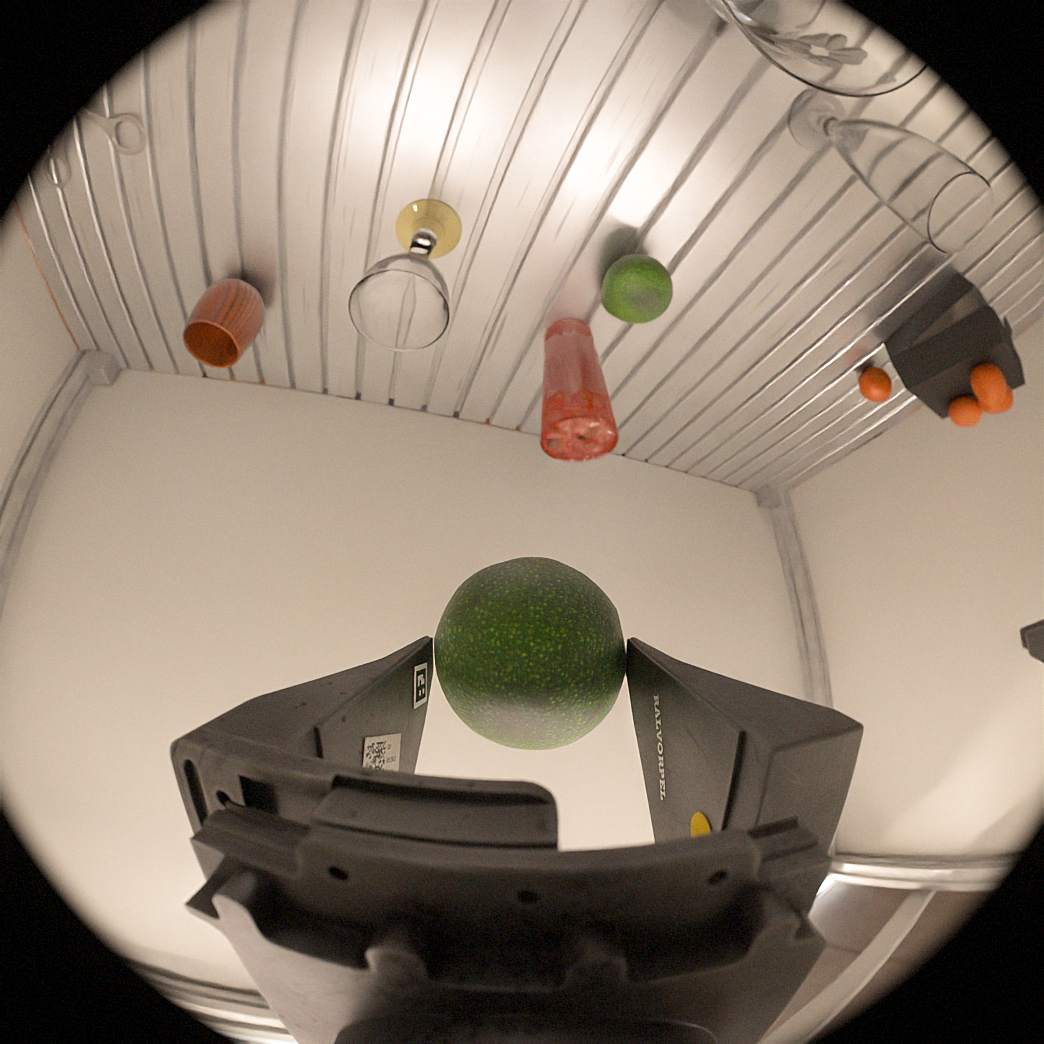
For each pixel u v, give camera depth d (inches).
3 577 8.55
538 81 7.75
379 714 3.13
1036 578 10.75
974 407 12.23
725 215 11.21
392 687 3.46
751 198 10.37
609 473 25.07
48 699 8.45
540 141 9.36
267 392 18.64
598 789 16.58
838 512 25.56
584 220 12.03
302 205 10.50
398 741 3.45
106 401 14.37
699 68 6.54
